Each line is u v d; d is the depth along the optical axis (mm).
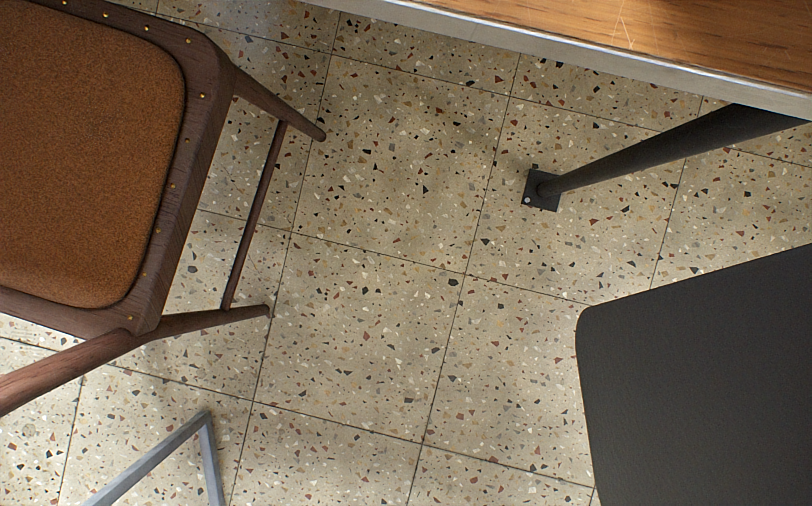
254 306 876
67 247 481
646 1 175
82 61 470
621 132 901
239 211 941
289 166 932
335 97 920
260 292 949
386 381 948
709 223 904
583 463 941
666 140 407
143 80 469
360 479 962
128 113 471
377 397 951
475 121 912
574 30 177
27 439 988
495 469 949
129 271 485
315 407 958
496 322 932
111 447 981
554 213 915
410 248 931
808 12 173
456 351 939
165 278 512
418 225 928
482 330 934
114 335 477
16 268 487
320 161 929
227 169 937
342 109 921
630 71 190
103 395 975
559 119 905
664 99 894
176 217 491
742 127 312
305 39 916
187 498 980
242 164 936
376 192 928
